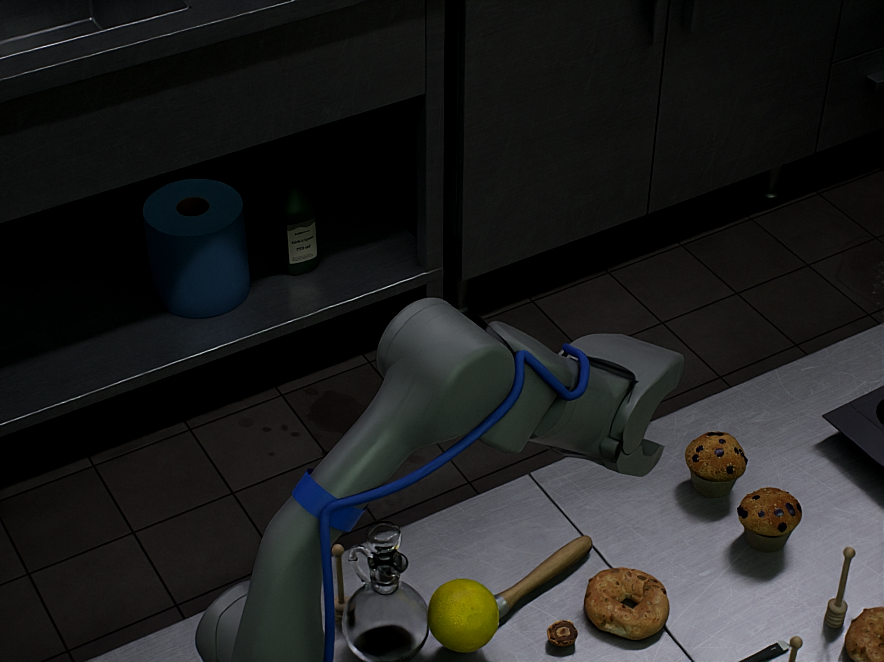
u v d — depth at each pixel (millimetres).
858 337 2044
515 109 3130
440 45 2956
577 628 1683
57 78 2551
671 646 1666
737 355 3388
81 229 3375
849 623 1691
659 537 1782
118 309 3175
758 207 3793
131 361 3058
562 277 3585
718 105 3428
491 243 3307
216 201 3113
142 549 2962
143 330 3127
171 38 2618
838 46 3522
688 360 3375
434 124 3057
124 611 2851
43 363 3052
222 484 3090
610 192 3407
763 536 1743
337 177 3526
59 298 3200
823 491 1837
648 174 3437
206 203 3118
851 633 1652
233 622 1056
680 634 1678
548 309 3499
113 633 2813
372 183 3565
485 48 3003
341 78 2881
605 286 3562
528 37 3042
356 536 2990
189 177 3522
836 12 3456
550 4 3024
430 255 3249
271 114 2846
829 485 1845
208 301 3131
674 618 1695
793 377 1985
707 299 3529
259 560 1022
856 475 1857
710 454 1795
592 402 1157
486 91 3064
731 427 1917
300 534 1016
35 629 2819
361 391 3294
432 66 2974
